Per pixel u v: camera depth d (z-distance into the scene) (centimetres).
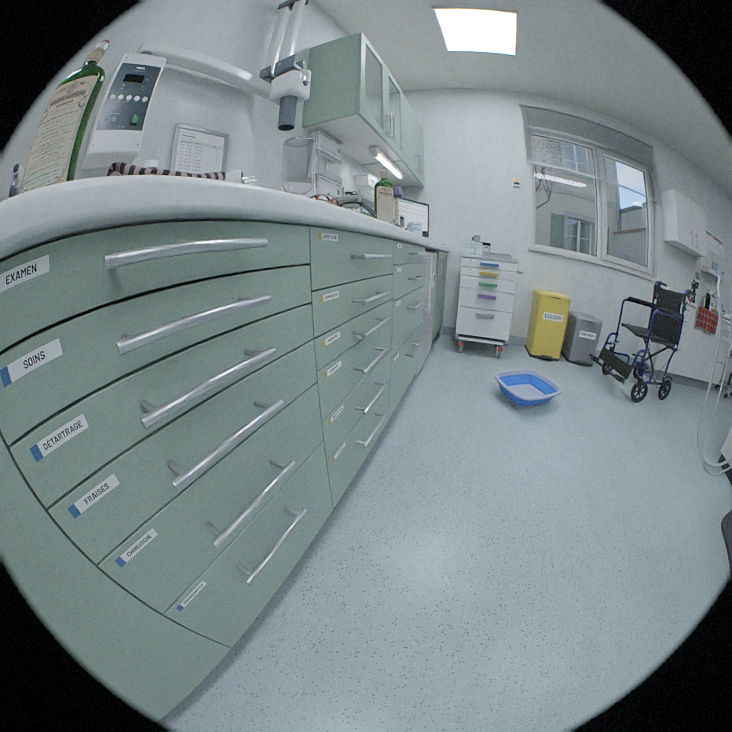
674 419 96.9
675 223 102.6
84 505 11.2
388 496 86.6
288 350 42.5
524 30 51.0
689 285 125.6
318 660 32.0
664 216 118.1
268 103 73.7
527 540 62.0
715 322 91.6
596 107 103.7
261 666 27.0
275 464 40.0
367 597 51.0
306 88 61.4
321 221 40.3
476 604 45.6
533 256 208.2
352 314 63.6
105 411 15.3
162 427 22.2
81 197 8.0
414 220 219.2
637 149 104.7
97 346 14.4
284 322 40.5
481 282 187.1
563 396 145.9
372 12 65.3
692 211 79.9
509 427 121.3
